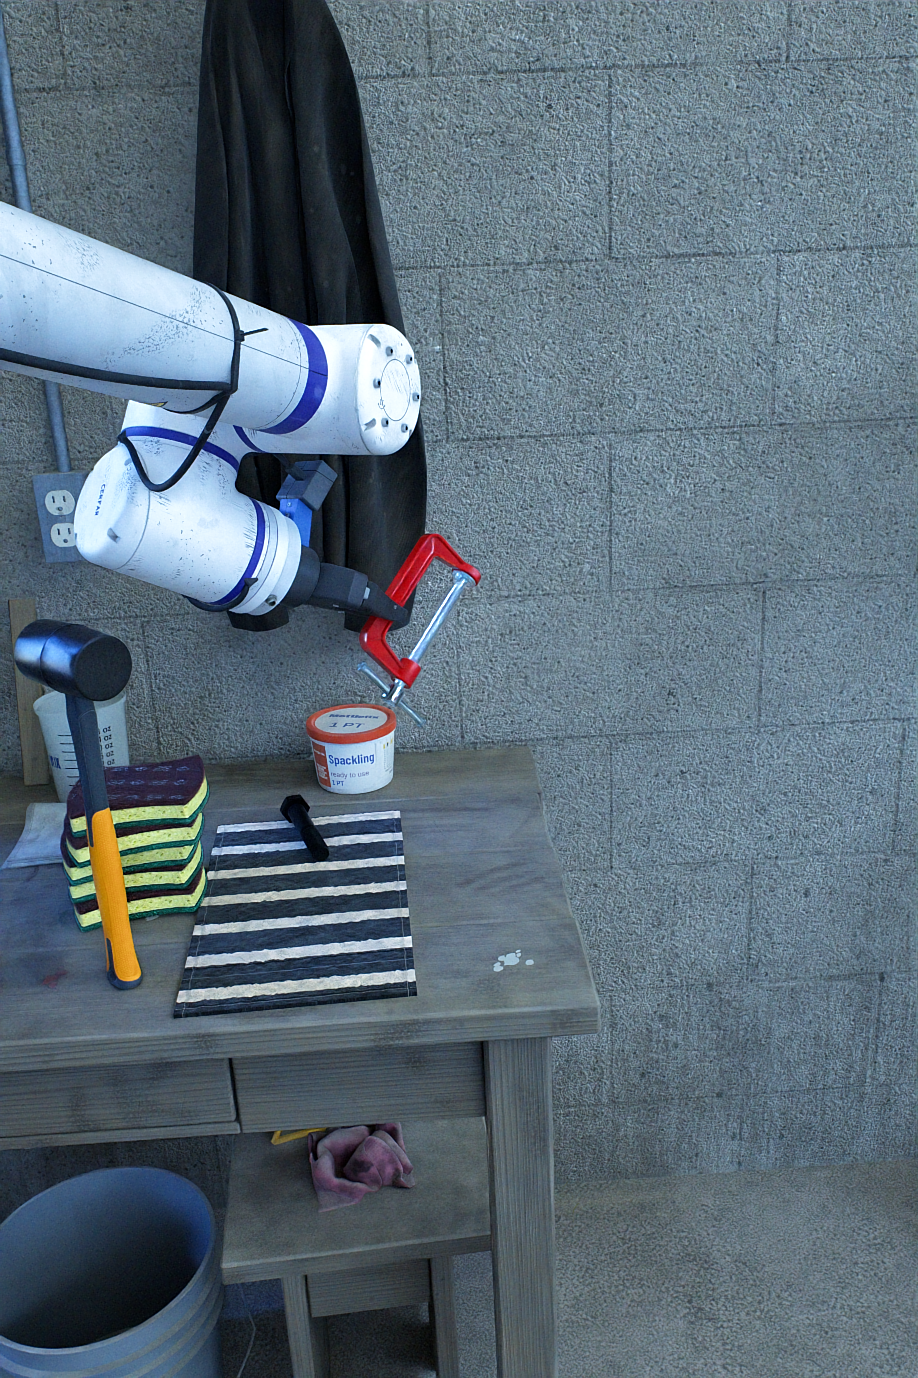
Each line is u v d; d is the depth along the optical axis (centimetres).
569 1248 168.3
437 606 148.8
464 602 148.9
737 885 164.4
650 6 127.4
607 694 153.8
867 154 133.5
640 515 146.1
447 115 130.0
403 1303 126.2
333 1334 156.1
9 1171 174.4
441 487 143.7
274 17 119.0
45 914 115.9
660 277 136.8
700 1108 176.9
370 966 103.5
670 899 164.7
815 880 164.8
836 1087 177.0
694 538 147.4
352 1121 105.9
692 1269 163.7
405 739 154.6
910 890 166.1
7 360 56.8
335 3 125.8
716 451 143.9
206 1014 98.1
